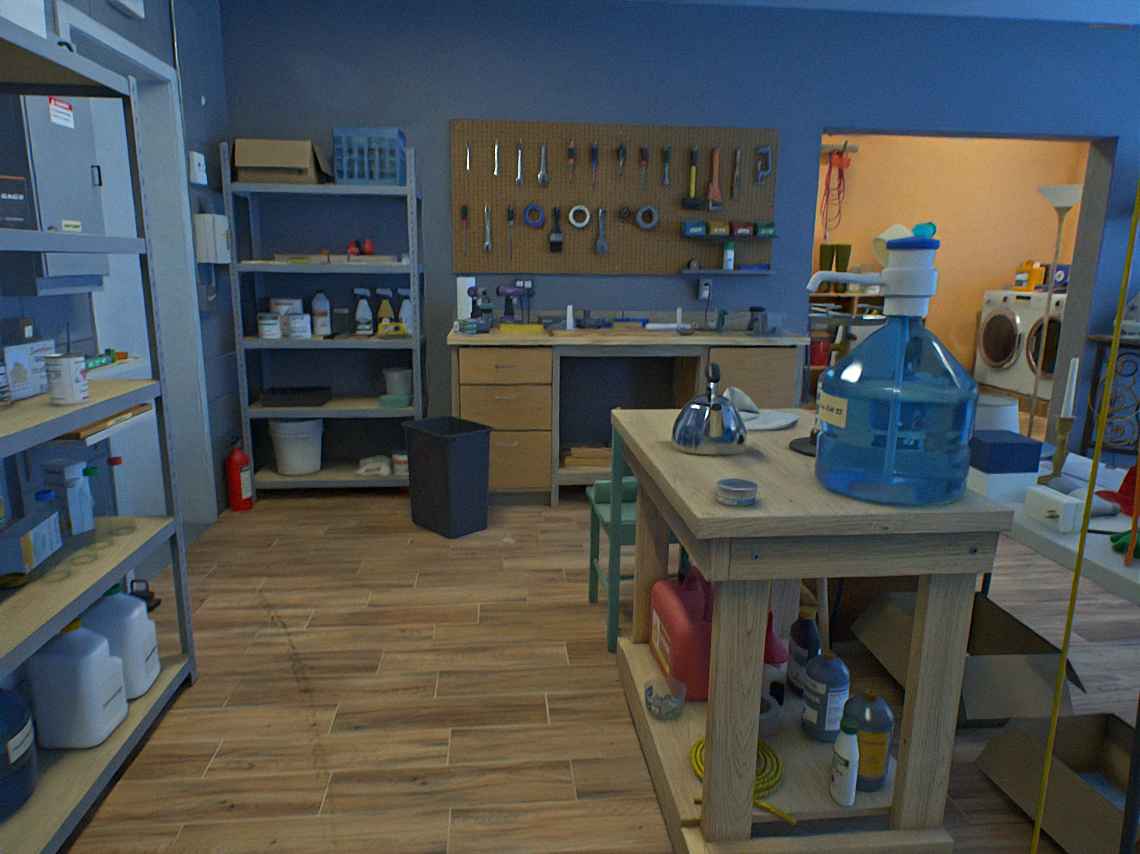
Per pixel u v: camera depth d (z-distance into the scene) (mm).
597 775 1866
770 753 1618
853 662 2414
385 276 4144
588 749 1966
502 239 4139
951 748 1426
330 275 4114
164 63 3108
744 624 1326
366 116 3960
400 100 3960
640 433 1788
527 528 3595
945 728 1415
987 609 2373
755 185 4213
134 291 3221
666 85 4076
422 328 4220
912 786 1436
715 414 1541
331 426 4291
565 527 3615
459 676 2304
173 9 3190
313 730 2031
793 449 1634
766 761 1596
